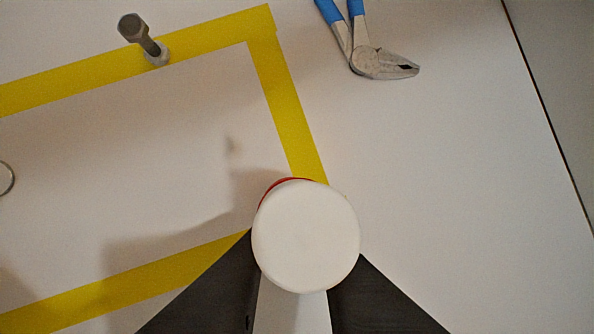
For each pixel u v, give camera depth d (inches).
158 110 8.77
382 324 2.97
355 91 9.10
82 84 8.70
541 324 8.88
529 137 9.27
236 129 8.84
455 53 9.35
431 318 3.07
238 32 9.04
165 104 8.79
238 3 9.12
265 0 9.16
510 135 9.25
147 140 8.69
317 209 2.65
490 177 9.12
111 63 8.79
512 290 8.91
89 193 8.51
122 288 8.36
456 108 9.22
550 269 9.01
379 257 8.78
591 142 8.35
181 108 8.80
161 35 8.92
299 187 2.66
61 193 8.47
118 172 8.59
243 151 8.80
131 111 8.73
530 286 8.94
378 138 9.03
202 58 8.94
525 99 9.35
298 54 9.10
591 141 8.34
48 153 8.53
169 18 8.98
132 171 8.61
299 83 9.03
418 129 9.11
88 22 8.85
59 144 8.56
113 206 8.51
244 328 3.07
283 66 9.03
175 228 8.55
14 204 8.38
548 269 9.00
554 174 9.23
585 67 7.88
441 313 8.75
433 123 9.15
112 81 8.75
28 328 8.17
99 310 8.29
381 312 3.13
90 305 8.29
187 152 8.72
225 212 8.65
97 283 8.34
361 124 9.04
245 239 4.67
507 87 9.35
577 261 9.07
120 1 8.94
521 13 9.08
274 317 8.51
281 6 9.18
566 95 8.59
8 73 8.63
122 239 8.46
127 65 8.81
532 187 9.16
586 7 7.42
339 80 9.10
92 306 8.29
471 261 8.91
